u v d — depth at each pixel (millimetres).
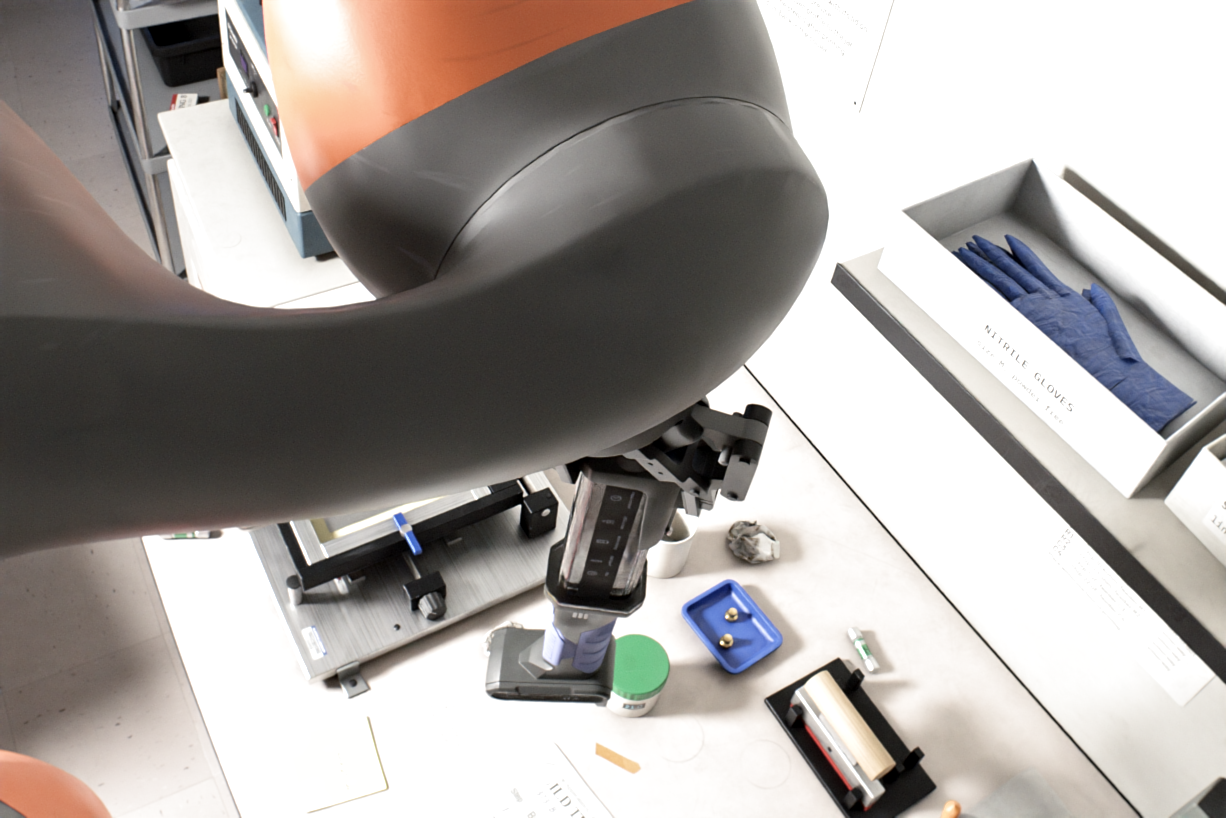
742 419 440
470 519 1064
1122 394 720
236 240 1465
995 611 1117
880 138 1096
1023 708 1074
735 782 962
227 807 1582
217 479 201
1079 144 892
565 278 209
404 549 1027
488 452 222
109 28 2413
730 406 1347
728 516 1212
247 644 971
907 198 1084
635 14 232
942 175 1036
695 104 231
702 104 232
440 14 222
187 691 1722
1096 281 864
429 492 229
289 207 1423
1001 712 1067
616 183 214
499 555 1088
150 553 1021
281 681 950
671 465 457
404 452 211
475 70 222
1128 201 863
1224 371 788
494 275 204
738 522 1179
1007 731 1050
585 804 917
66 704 1644
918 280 798
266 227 1498
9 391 181
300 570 964
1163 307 821
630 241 213
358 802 876
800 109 1192
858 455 1257
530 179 218
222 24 1556
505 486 1091
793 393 1339
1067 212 875
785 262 247
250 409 195
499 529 1113
